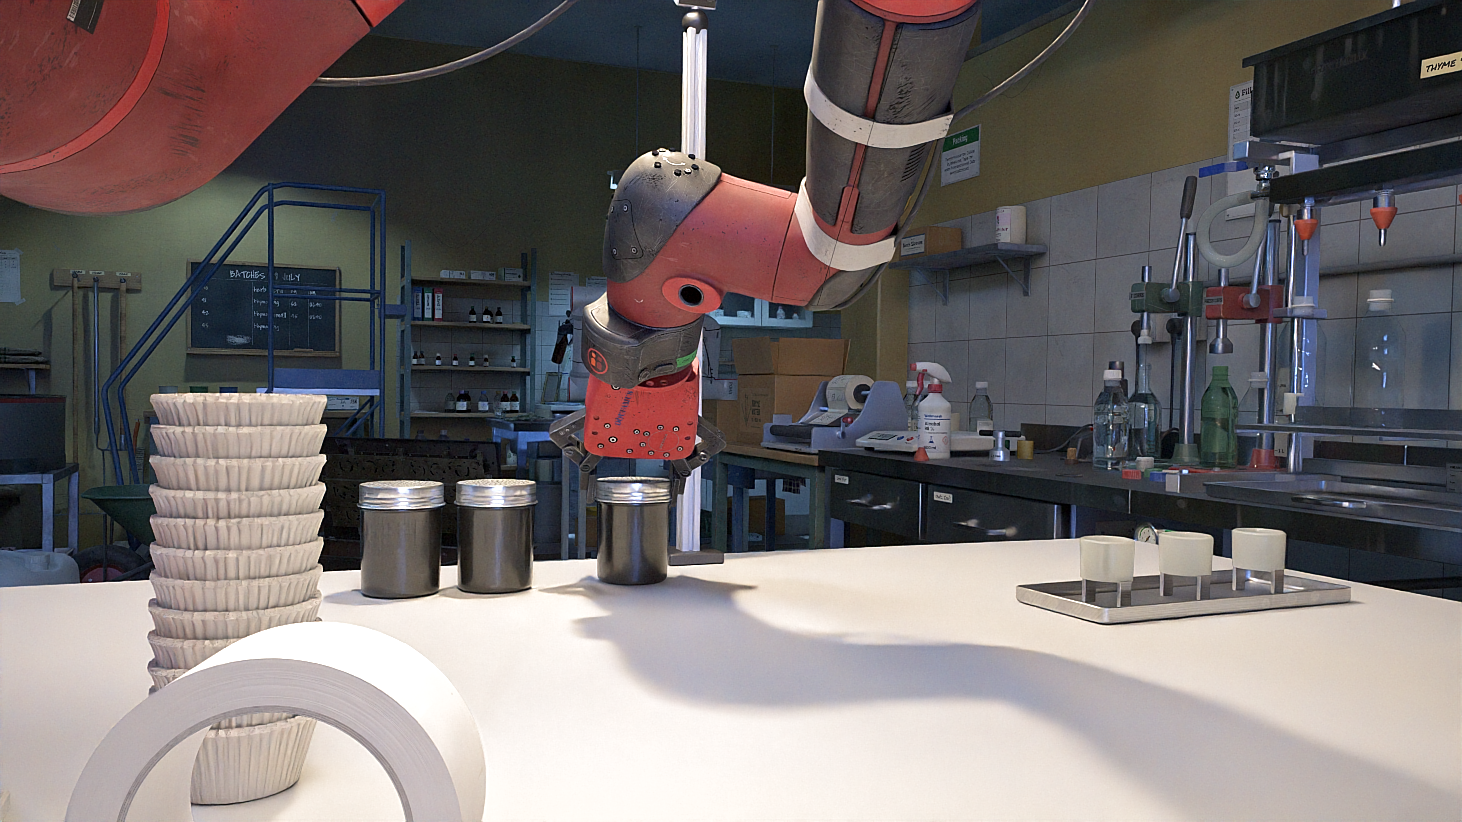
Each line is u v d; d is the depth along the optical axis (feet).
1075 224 10.452
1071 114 10.518
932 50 2.099
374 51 24.010
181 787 1.169
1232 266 8.762
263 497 1.611
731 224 2.758
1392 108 5.419
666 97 26.452
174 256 22.720
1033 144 11.034
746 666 2.461
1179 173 9.274
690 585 3.446
